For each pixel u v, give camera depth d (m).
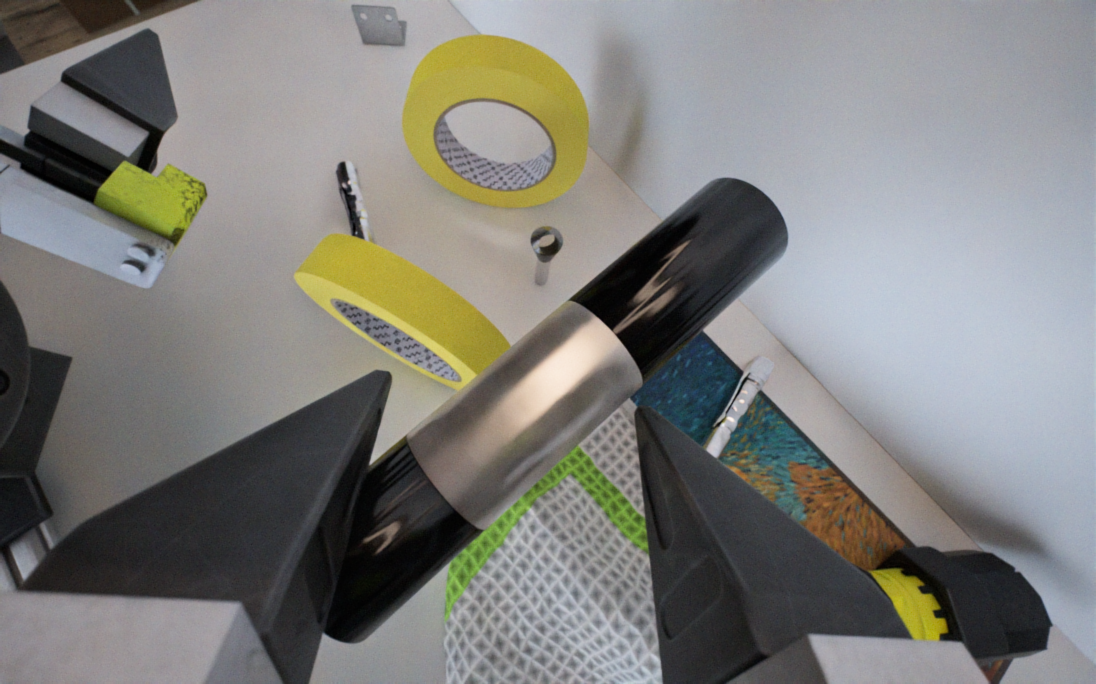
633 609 0.209
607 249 0.340
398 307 0.184
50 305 0.293
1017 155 0.163
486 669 0.221
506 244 0.335
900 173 0.198
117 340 0.289
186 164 0.336
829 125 0.210
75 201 0.132
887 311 0.242
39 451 0.085
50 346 0.284
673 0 0.236
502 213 0.344
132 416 0.274
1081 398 0.192
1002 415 0.225
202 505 0.059
